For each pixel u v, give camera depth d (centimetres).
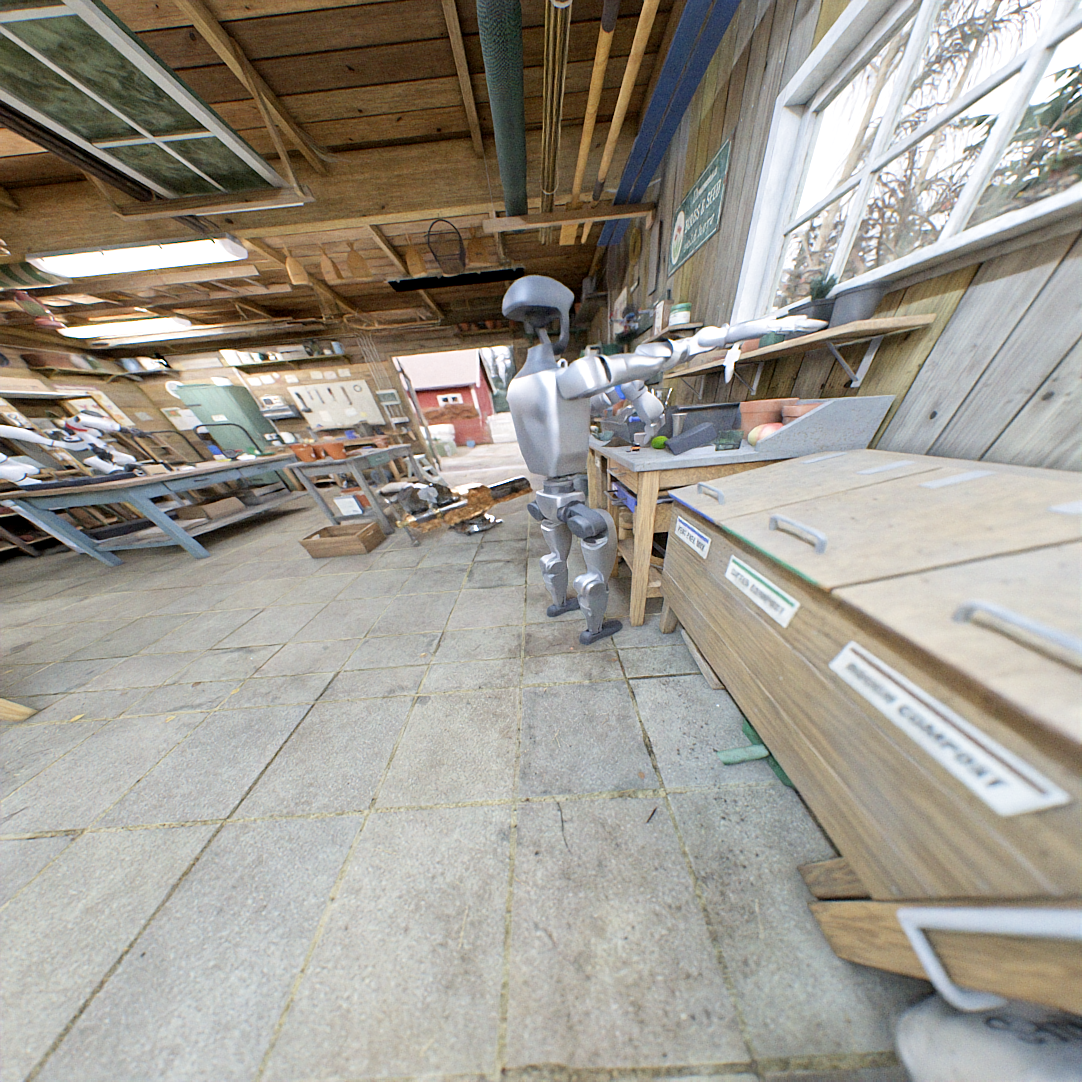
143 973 53.0
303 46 122.0
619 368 59.5
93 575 228.4
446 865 62.5
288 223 181.9
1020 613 27.7
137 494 207.3
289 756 86.6
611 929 53.0
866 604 33.1
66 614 175.7
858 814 40.2
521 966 50.3
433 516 217.7
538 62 134.4
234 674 118.9
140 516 368.3
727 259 119.2
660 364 65.1
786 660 49.3
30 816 78.0
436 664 114.7
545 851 63.2
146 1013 49.2
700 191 128.2
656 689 96.3
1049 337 49.0
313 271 273.4
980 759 26.6
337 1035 46.0
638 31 91.6
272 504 315.4
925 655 29.8
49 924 59.6
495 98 107.0
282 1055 44.9
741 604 59.4
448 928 54.7
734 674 66.1
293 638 136.7
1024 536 35.1
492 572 177.8
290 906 59.0
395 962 51.7
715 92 112.2
